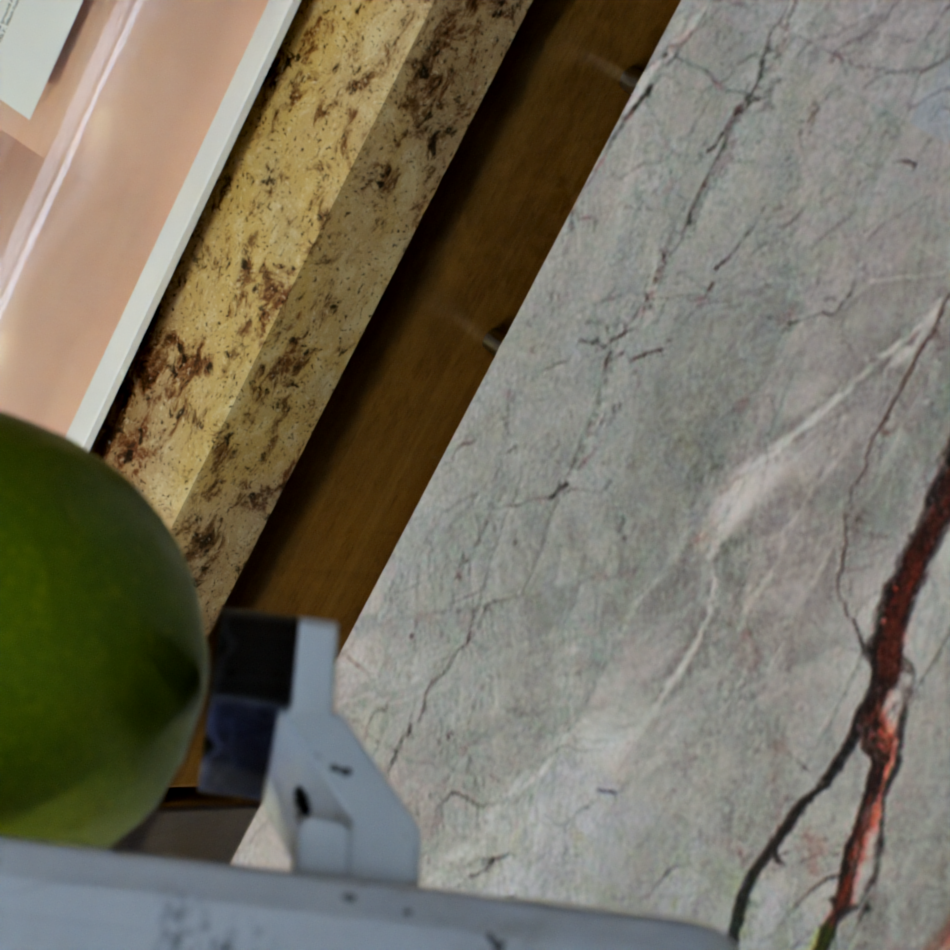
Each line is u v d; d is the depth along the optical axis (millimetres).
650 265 629
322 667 283
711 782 604
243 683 280
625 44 743
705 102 623
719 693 605
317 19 654
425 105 652
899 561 579
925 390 579
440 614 659
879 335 588
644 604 621
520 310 653
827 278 597
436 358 761
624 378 631
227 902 244
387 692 668
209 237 670
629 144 636
